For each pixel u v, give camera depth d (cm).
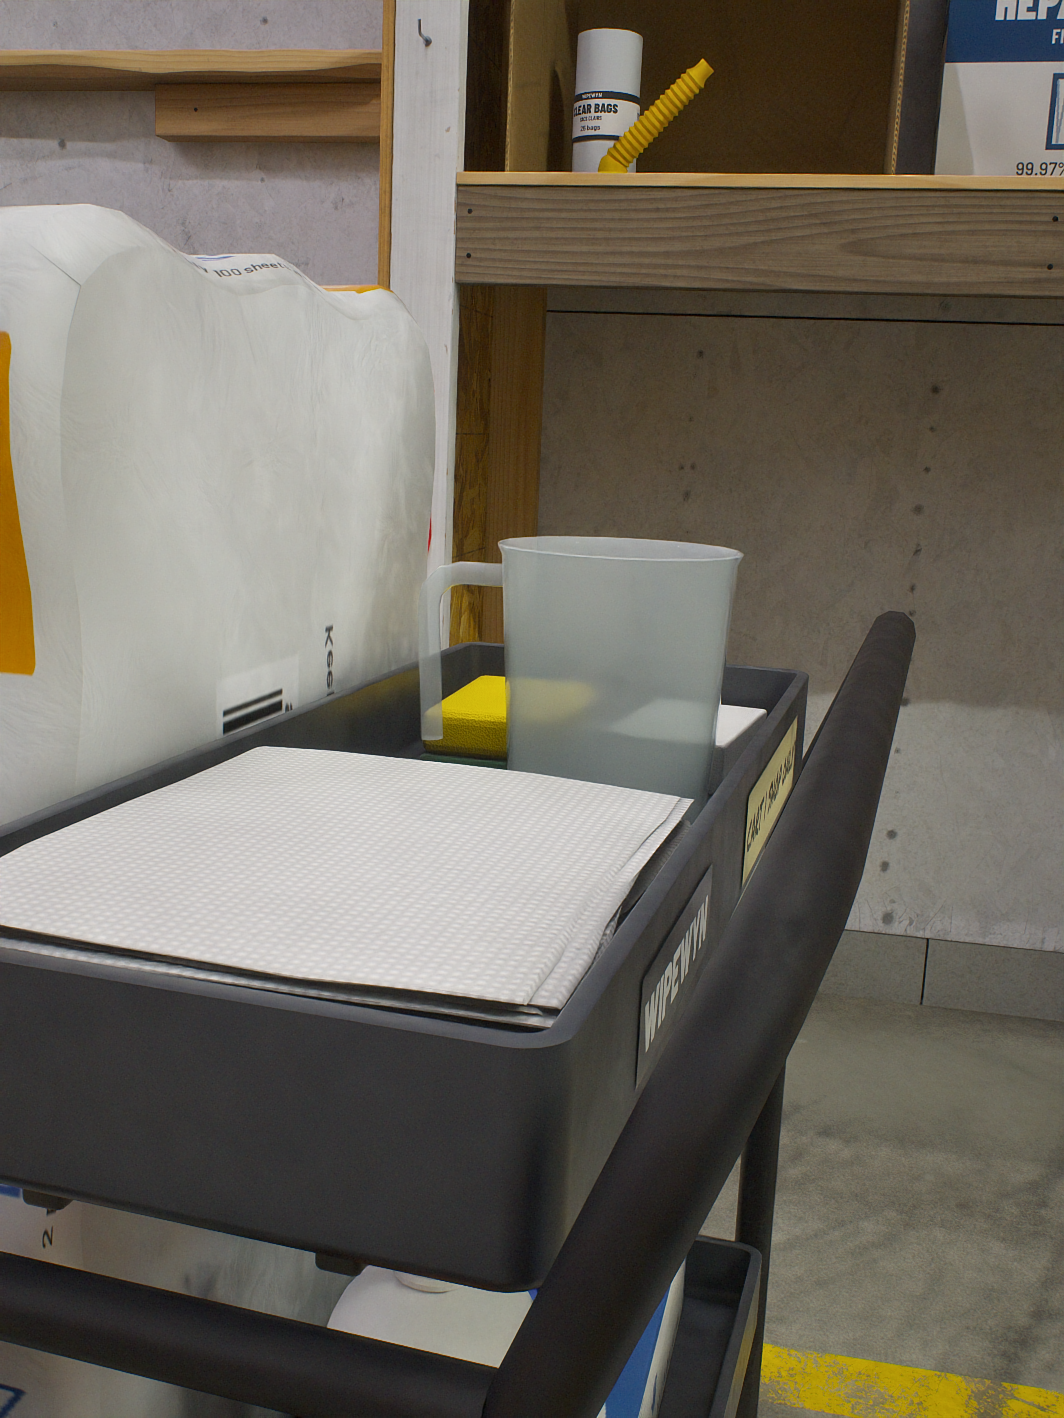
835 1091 223.1
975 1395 153.1
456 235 185.5
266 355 56.0
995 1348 161.2
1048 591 241.4
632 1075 35.5
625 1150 26.1
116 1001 30.7
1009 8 208.9
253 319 54.6
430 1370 28.4
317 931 34.8
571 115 227.5
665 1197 25.6
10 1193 47.6
